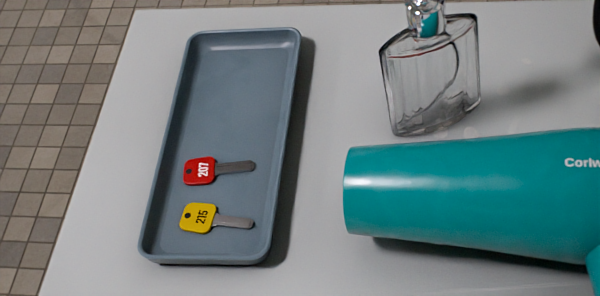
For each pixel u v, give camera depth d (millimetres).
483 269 574
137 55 739
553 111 633
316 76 691
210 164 652
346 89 678
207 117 682
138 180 664
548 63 658
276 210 620
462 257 581
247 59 709
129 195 658
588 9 681
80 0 2014
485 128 635
